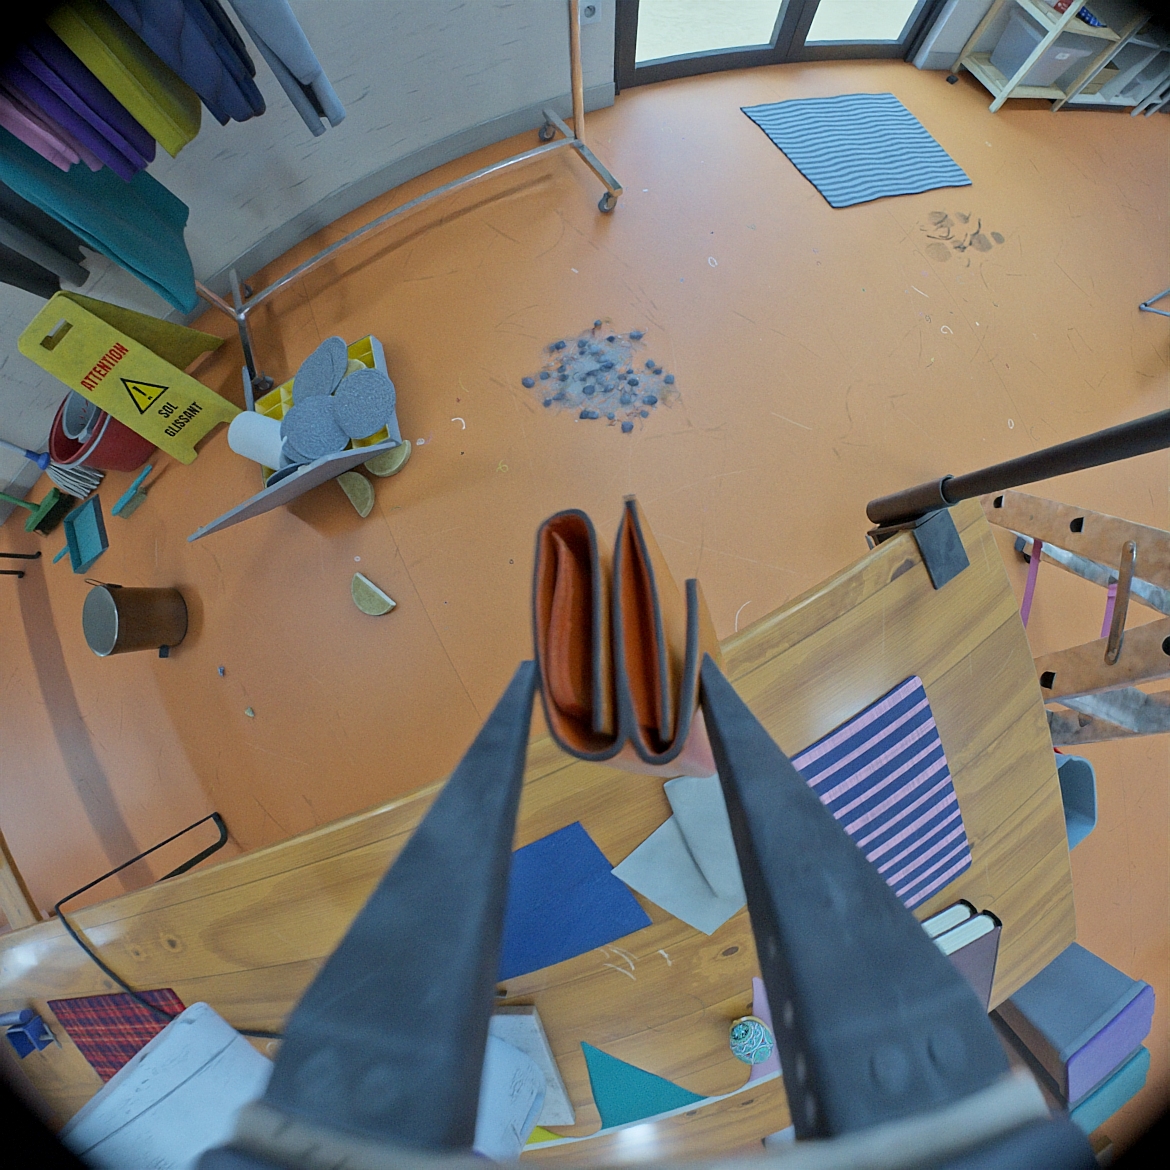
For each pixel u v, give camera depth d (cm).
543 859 34.2
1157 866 105.1
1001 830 34.1
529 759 34.8
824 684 34.9
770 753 8.6
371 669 110.5
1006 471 23.8
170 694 110.1
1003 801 34.3
